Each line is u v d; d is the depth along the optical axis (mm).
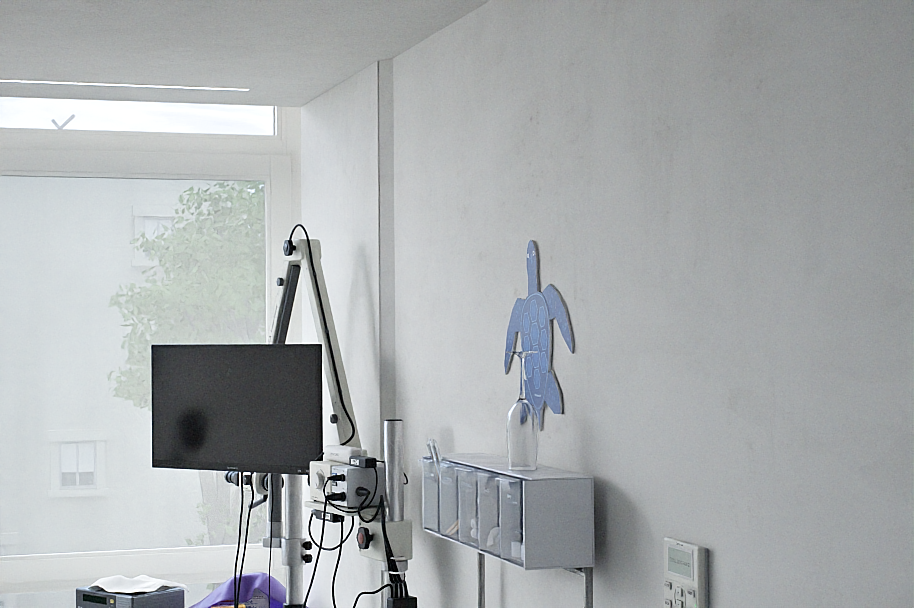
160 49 4019
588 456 2949
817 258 2187
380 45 3987
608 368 2861
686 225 2565
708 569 2496
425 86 3906
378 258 4205
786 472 2268
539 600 3188
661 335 2653
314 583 4915
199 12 3558
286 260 4436
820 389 2181
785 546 2272
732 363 2419
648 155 2699
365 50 4057
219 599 4790
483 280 3503
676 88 2597
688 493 2561
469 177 3591
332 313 4684
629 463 2776
